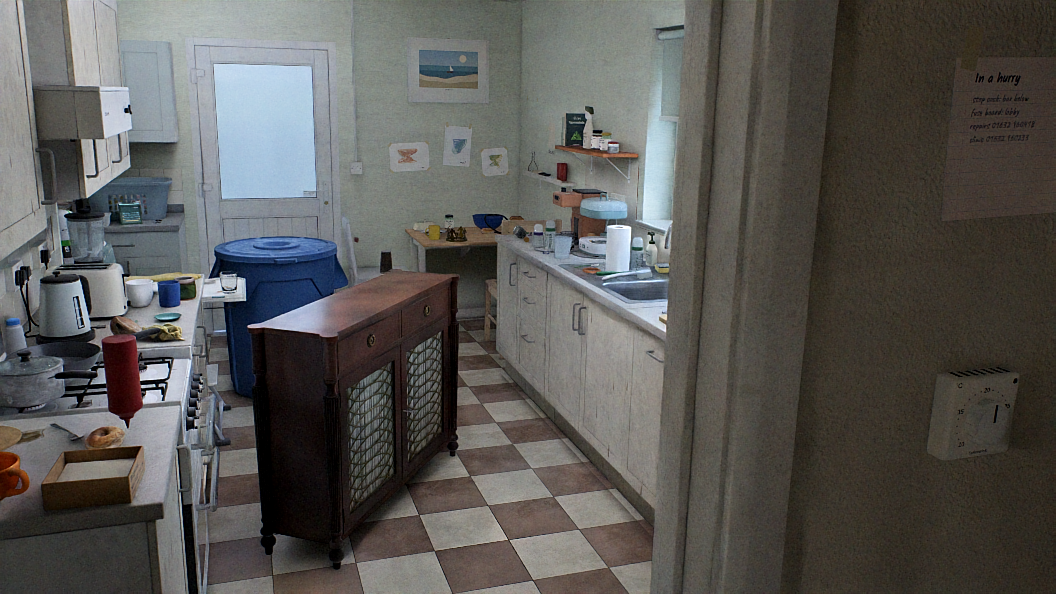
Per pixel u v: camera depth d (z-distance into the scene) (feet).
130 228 17.408
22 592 5.692
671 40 14.270
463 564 10.621
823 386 2.618
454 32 20.584
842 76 2.392
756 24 2.271
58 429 7.058
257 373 10.154
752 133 2.341
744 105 2.336
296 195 20.326
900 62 2.442
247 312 15.672
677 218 2.731
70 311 9.308
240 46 19.156
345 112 20.198
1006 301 2.779
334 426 9.980
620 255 13.672
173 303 11.038
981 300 2.744
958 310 2.723
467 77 20.873
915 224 2.590
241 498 12.213
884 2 2.381
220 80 19.236
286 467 10.426
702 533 2.686
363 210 20.851
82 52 9.107
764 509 2.586
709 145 2.495
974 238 2.677
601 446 12.702
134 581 5.915
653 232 14.355
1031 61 2.588
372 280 12.665
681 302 2.654
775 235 2.378
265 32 19.254
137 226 17.445
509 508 12.084
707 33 2.424
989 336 2.790
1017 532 3.046
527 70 20.839
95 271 10.202
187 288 11.383
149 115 18.021
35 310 10.711
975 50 2.512
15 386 7.453
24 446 6.712
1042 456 2.999
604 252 15.052
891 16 2.398
